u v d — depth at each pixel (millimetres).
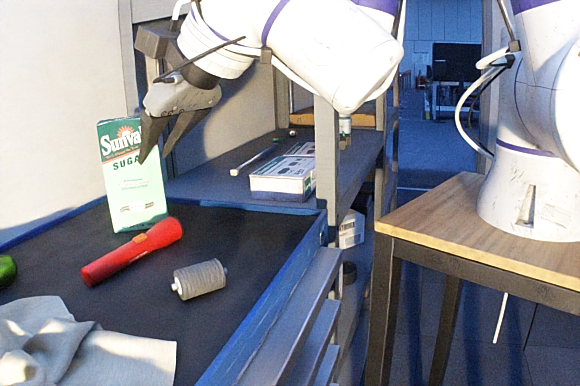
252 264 482
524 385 1326
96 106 719
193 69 460
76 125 674
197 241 551
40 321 352
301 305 447
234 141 1308
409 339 1695
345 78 370
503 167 515
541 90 312
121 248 472
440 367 920
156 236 513
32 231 577
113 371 297
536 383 1324
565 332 1581
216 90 527
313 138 1384
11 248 534
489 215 529
